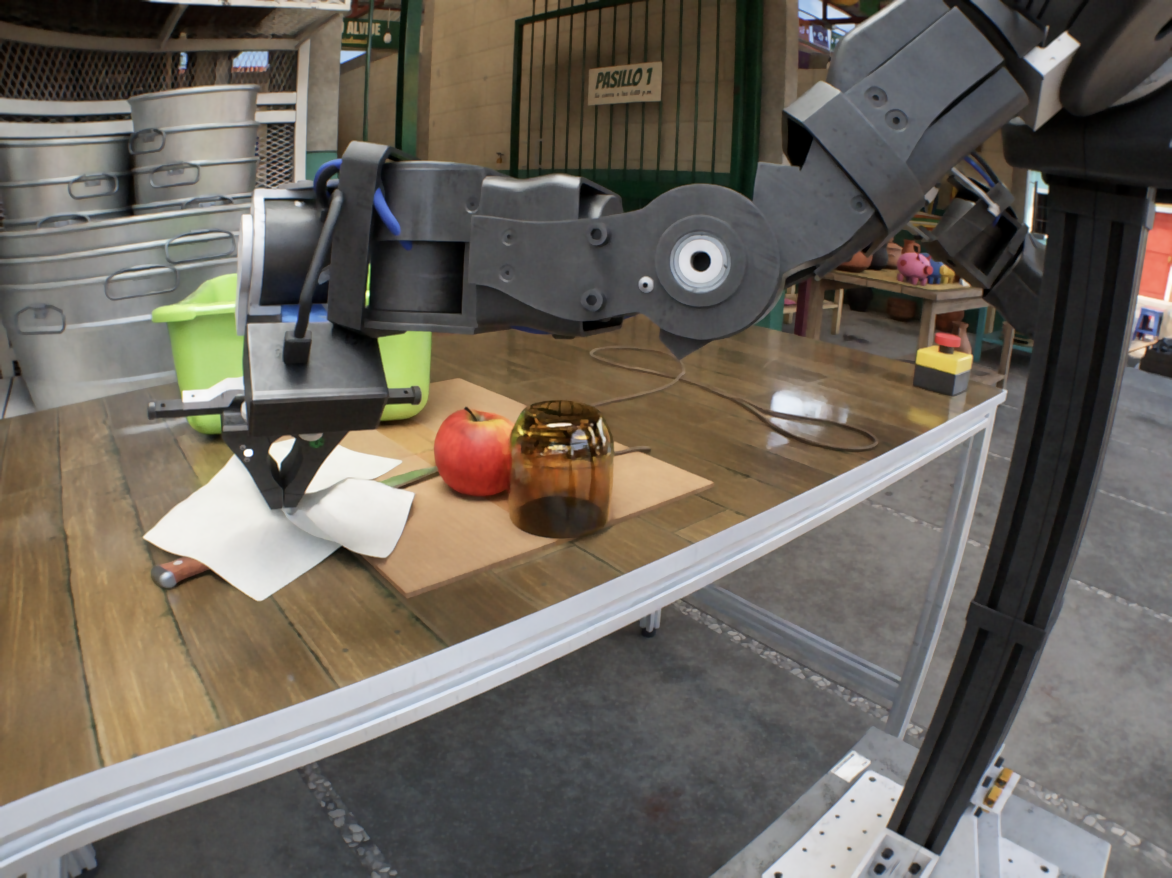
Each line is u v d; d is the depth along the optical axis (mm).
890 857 521
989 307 5777
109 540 474
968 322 6334
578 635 485
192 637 378
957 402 927
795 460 695
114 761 272
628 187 3527
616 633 1761
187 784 314
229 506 537
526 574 478
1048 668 1549
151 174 927
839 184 246
